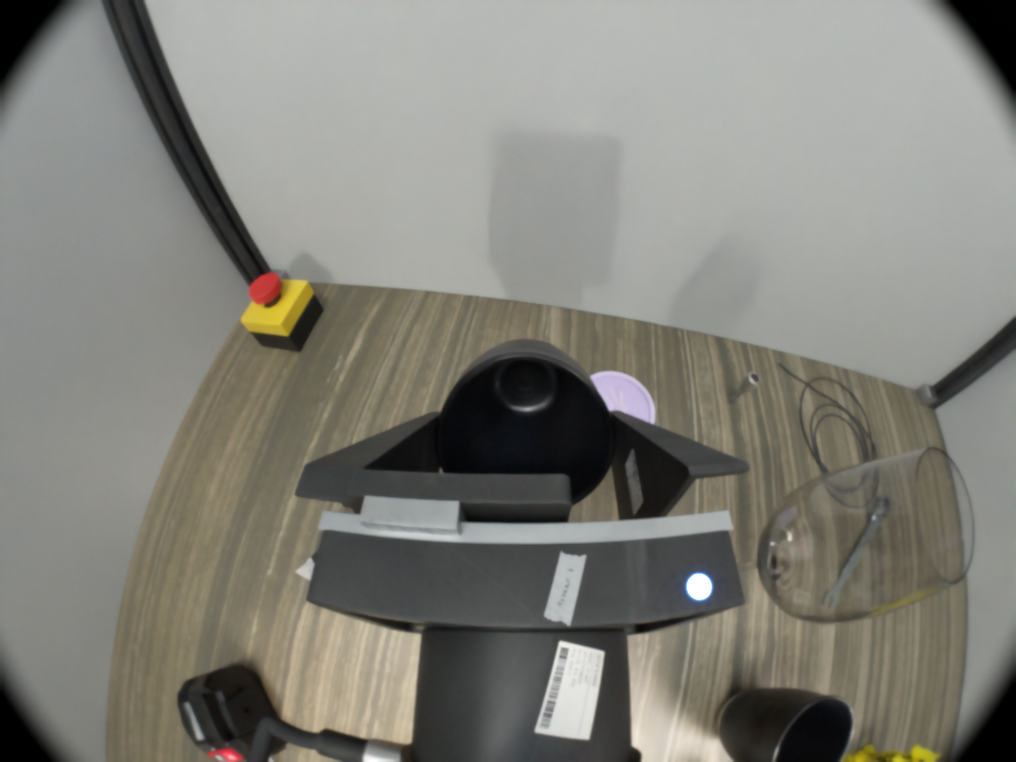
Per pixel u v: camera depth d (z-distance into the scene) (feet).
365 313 1.339
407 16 0.527
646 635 0.773
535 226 1.040
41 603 0.359
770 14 0.351
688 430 1.076
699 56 0.502
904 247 0.644
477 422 0.724
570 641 0.203
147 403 0.913
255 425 1.094
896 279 0.747
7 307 0.327
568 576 0.218
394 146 0.856
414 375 1.190
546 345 0.587
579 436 0.662
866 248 0.722
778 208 0.756
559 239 1.066
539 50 0.583
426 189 0.979
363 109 0.754
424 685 0.206
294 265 1.359
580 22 0.507
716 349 1.240
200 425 1.089
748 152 0.659
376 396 1.151
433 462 0.519
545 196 0.940
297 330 1.204
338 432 1.085
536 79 0.648
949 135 0.304
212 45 0.511
